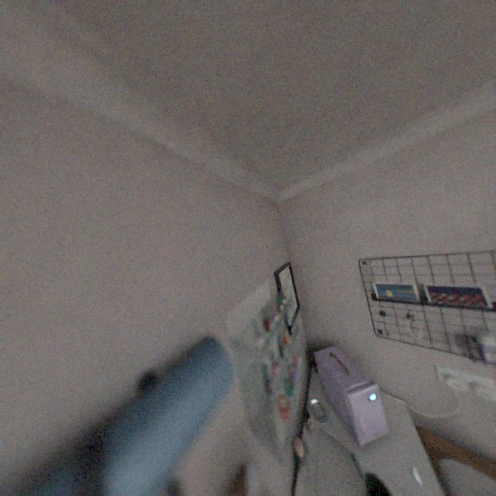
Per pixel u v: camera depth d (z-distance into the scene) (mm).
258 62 257
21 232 158
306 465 524
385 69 315
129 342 216
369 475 445
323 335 909
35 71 183
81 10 173
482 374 517
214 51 231
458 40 288
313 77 300
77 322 179
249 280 530
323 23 225
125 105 258
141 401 176
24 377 144
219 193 476
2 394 134
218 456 301
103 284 205
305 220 897
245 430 376
